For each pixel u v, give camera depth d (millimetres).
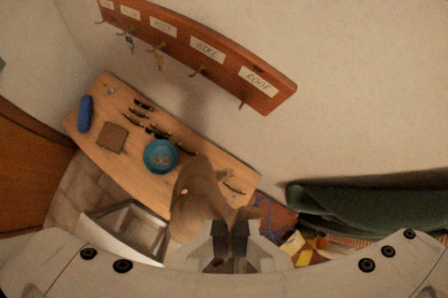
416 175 169
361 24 98
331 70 164
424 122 109
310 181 467
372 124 181
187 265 53
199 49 229
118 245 448
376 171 246
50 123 668
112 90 551
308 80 198
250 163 625
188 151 578
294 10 129
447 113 70
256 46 197
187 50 244
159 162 534
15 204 379
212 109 418
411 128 132
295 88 207
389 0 58
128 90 574
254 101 272
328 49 145
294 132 313
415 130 128
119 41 350
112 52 431
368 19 89
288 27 151
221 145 626
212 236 76
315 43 149
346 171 313
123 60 442
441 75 57
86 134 485
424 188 166
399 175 205
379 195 228
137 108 567
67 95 730
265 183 767
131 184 494
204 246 70
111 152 500
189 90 396
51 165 780
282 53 186
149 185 511
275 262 54
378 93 142
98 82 544
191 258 57
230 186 582
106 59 513
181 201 244
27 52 282
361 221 238
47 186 771
